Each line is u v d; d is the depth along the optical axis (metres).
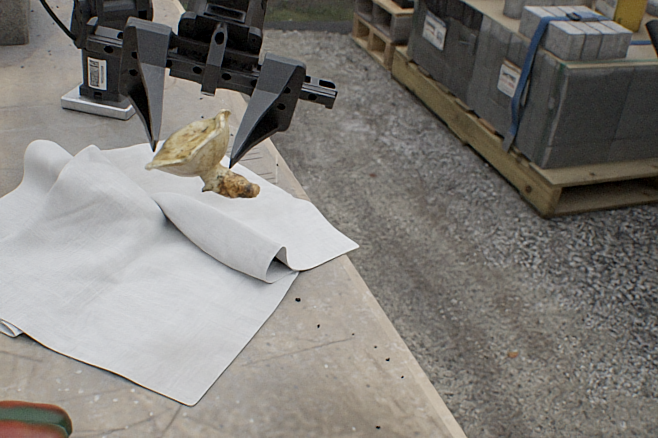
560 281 2.048
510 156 2.432
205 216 0.680
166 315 0.605
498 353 1.779
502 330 1.850
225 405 0.535
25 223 0.653
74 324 0.586
